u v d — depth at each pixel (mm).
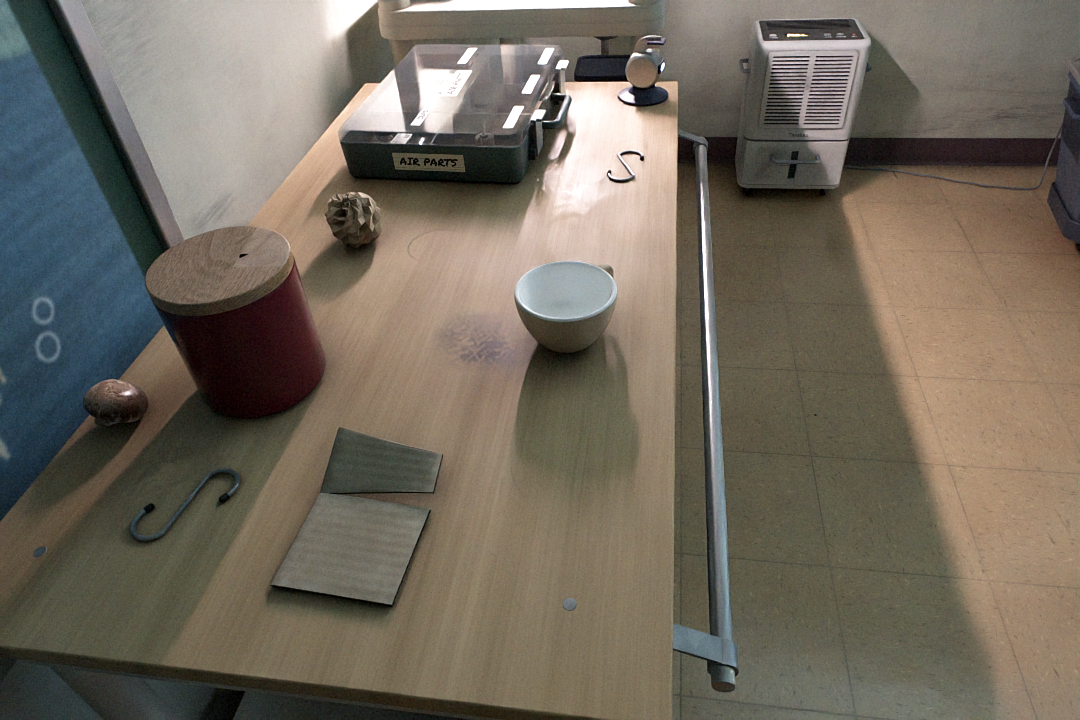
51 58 619
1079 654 1363
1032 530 1567
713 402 680
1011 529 1572
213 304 534
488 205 861
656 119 1011
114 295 705
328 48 1160
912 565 1522
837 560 1542
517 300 624
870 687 1342
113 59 708
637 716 414
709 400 683
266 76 983
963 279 2238
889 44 2539
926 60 2555
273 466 574
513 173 881
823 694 1338
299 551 506
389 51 1418
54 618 485
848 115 2409
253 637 465
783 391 1926
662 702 419
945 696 1322
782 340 2078
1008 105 2613
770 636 1426
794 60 2319
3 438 591
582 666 438
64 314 646
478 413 603
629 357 644
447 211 856
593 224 814
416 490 534
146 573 507
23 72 592
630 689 426
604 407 600
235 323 549
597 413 595
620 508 523
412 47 1218
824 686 1348
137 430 613
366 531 515
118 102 685
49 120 620
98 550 524
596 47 2687
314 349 624
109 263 696
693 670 1386
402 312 714
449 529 518
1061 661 1356
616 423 585
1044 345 1996
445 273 760
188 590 494
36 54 604
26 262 604
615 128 997
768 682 1360
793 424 1837
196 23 831
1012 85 2568
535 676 435
